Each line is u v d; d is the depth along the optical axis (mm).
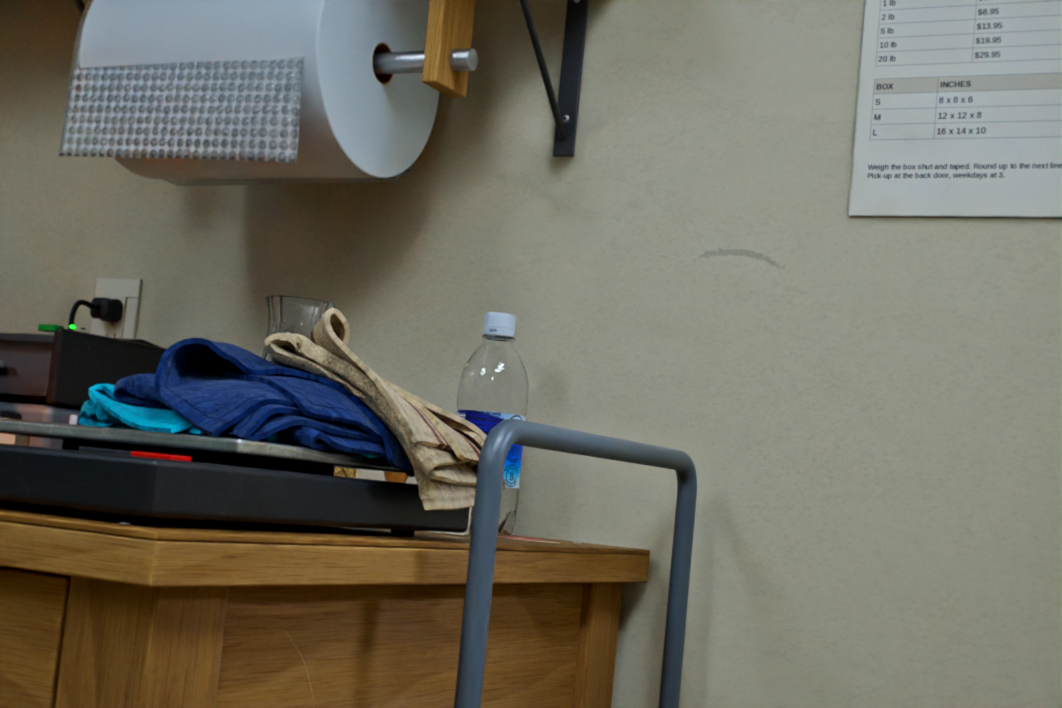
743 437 1563
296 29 1515
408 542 1164
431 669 1261
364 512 1164
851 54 1562
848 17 1568
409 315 1754
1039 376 1443
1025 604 1424
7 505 1097
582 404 1646
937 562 1463
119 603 960
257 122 1564
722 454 1570
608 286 1649
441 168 1760
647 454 1428
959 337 1480
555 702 1466
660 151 1642
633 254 1641
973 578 1447
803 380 1542
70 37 2037
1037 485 1432
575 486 1638
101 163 1987
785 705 1510
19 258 2029
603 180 1667
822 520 1517
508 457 1571
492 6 1756
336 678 1141
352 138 1562
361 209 1801
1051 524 1422
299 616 1097
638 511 1603
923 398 1488
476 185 1737
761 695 1522
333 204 1819
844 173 1550
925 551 1469
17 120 2061
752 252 1583
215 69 1560
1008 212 1470
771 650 1523
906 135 1522
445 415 1264
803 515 1526
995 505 1446
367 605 1173
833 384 1528
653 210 1637
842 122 1557
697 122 1627
